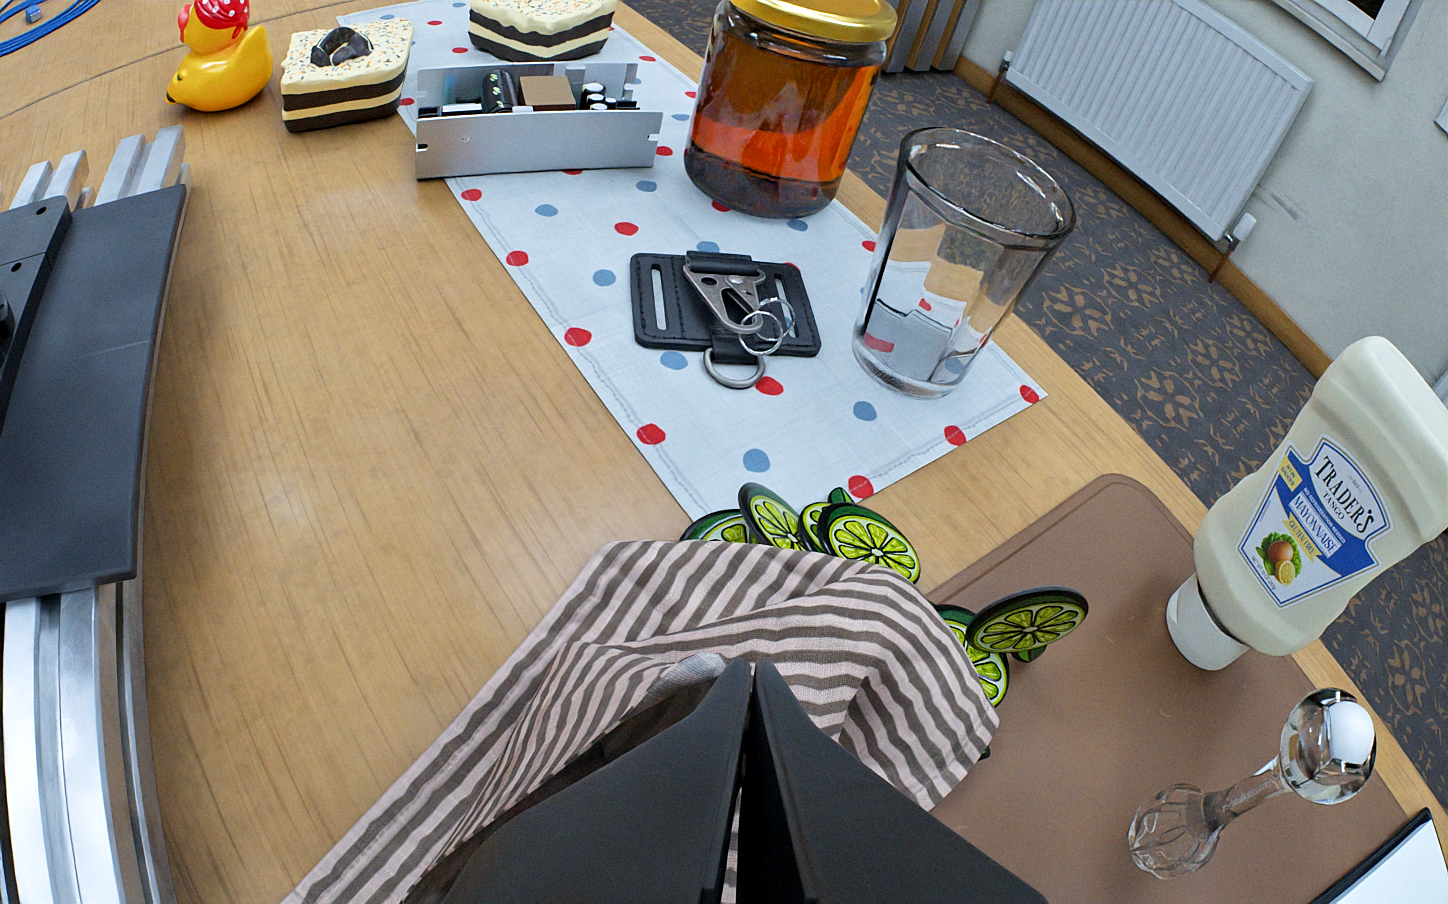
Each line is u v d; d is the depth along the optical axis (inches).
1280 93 66.93
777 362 13.79
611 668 7.28
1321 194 70.60
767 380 13.45
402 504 10.40
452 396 11.77
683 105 19.05
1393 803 10.41
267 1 19.94
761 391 13.26
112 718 6.23
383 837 7.54
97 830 5.16
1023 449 13.92
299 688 8.37
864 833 2.87
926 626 9.31
